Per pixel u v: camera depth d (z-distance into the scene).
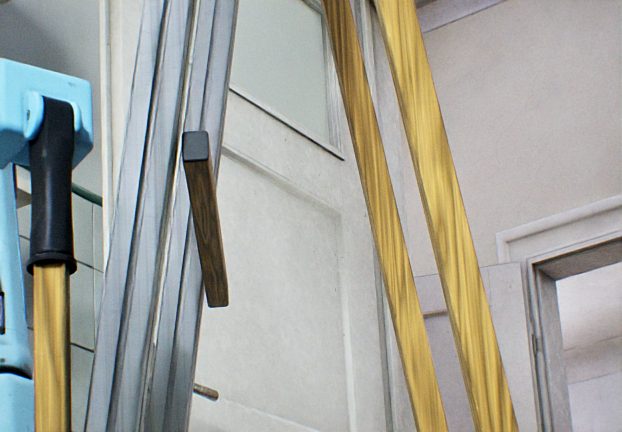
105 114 2.622
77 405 2.848
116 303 1.382
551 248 5.401
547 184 5.489
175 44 1.464
